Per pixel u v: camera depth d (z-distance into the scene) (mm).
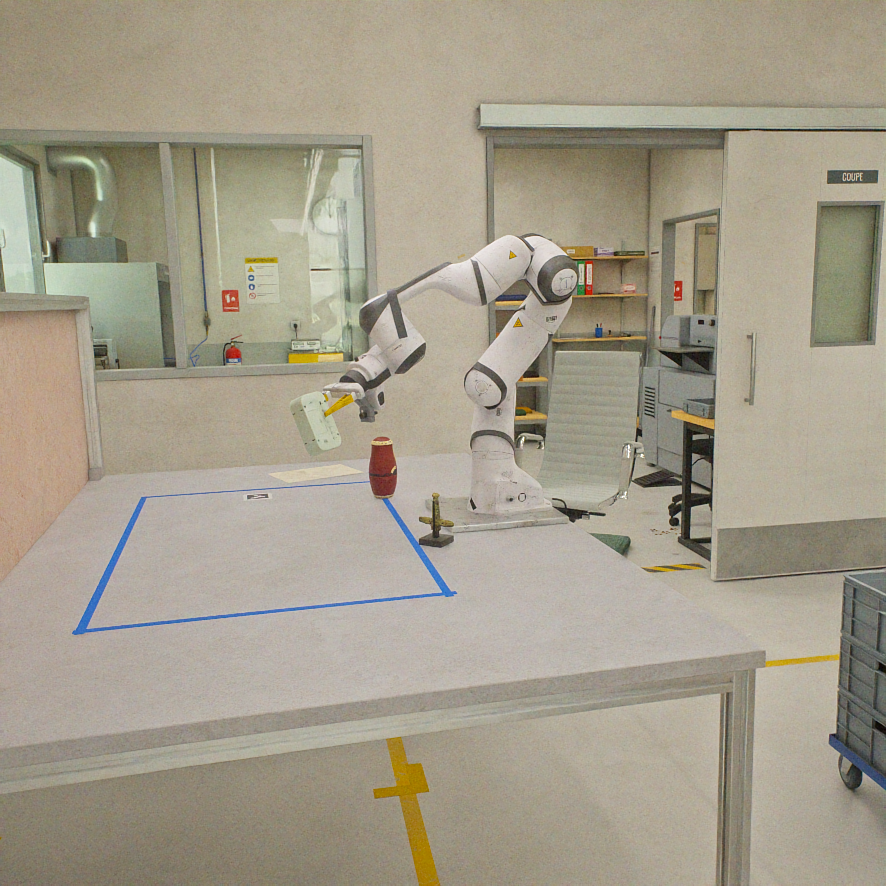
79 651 1432
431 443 3934
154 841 2308
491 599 1628
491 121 3685
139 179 7691
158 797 2511
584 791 2487
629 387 4014
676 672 1342
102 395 3644
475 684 1272
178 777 2614
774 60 3939
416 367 3866
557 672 1306
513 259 1980
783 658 3359
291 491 2604
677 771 2582
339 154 7962
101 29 3427
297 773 2617
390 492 2474
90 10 3410
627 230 8570
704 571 4424
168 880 2152
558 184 8372
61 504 2415
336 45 3591
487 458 2196
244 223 7908
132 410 3676
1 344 1920
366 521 2227
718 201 7210
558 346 8609
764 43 3918
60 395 2489
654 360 8621
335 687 1273
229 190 7840
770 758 2644
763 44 3918
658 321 8482
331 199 7994
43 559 1961
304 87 3595
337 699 1234
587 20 3760
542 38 3737
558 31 3745
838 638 3542
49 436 2321
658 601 1598
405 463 3009
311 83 3597
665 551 4782
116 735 1158
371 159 3683
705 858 2186
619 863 2173
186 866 2202
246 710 1208
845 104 4033
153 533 2160
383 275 3775
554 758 2667
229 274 7955
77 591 1734
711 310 12575
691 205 7685
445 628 1490
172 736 1175
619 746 2729
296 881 2134
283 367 3754
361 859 2210
